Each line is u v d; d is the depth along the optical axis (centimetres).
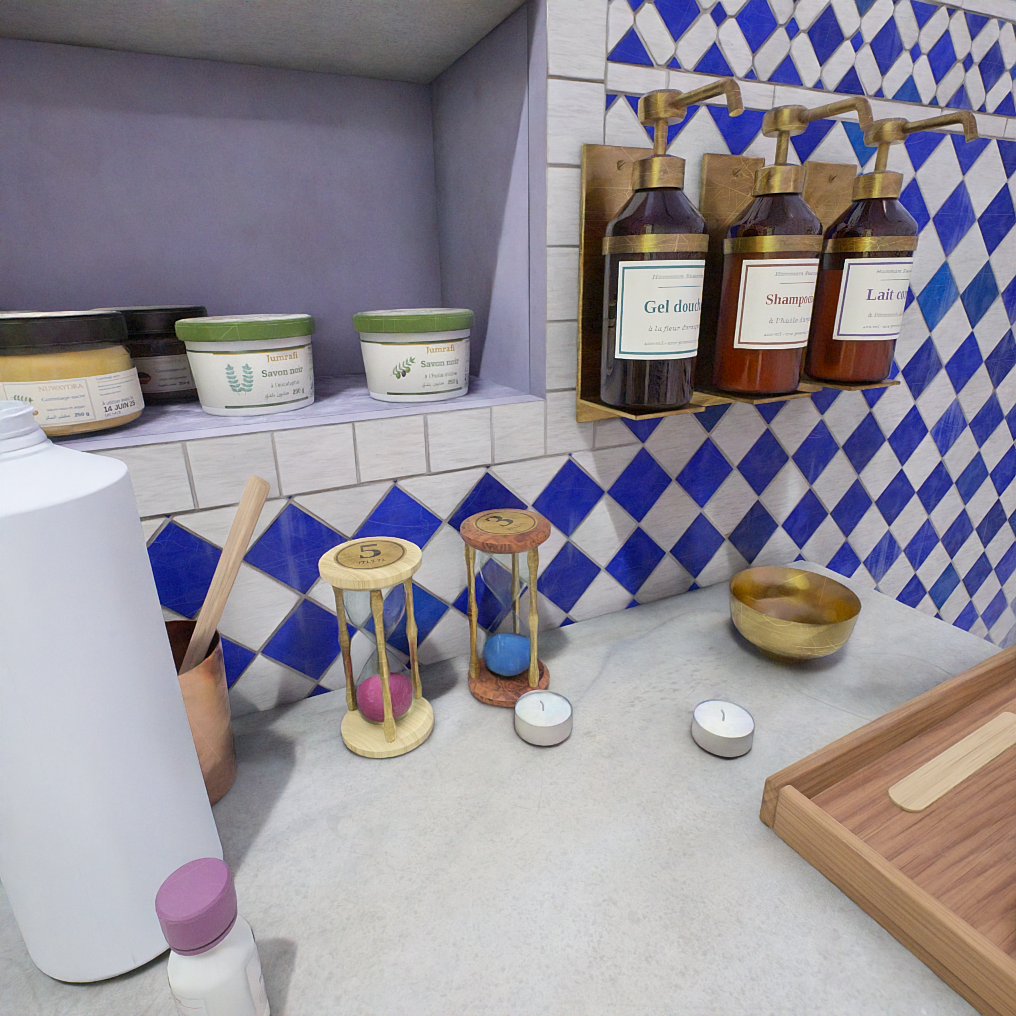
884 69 50.8
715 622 54.3
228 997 23.1
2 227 47.1
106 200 49.2
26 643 21.4
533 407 46.5
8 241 47.4
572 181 42.4
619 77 41.5
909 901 27.3
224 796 37.0
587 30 39.7
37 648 21.6
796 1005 25.9
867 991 26.4
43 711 22.3
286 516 41.1
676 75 43.2
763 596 53.6
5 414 21.6
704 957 27.8
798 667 47.9
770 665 48.2
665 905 30.1
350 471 42.0
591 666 48.6
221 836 34.4
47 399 35.9
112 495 23.1
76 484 22.1
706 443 55.1
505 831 34.3
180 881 22.7
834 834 30.3
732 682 46.3
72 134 47.1
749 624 47.3
